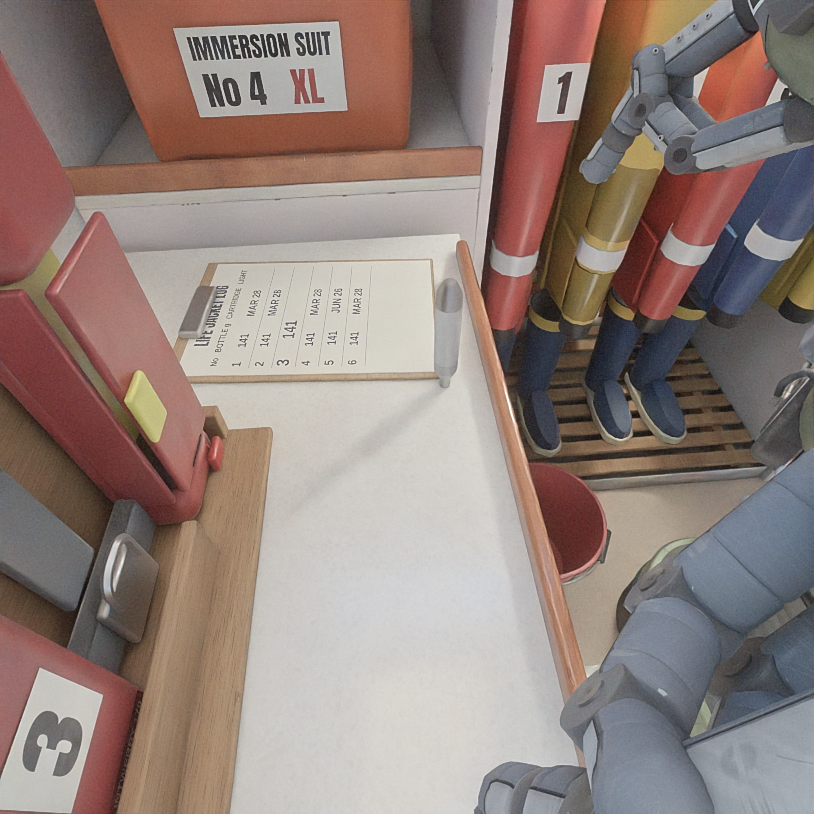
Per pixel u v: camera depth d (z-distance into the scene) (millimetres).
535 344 1359
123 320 320
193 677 351
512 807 110
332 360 574
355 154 686
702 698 94
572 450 1466
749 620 102
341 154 686
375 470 486
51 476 345
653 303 1033
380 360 573
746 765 65
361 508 460
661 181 1012
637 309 1086
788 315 1103
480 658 378
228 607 393
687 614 102
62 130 695
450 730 349
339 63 656
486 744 344
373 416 529
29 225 244
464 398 542
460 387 553
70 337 330
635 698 87
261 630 394
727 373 1605
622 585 1292
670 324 1353
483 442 505
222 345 593
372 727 351
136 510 392
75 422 319
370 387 555
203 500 453
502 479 477
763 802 62
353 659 379
